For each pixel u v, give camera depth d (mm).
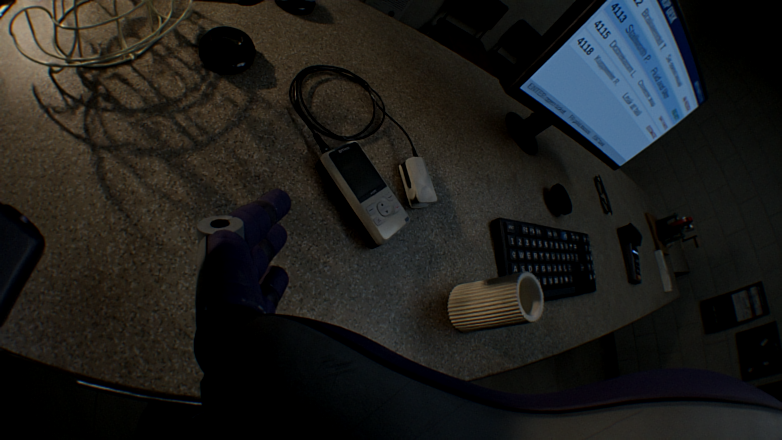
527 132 647
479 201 471
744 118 1430
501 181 533
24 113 183
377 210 324
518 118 690
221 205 267
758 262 1149
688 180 1845
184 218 243
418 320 316
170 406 668
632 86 421
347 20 521
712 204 1609
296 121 359
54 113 204
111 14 279
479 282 334
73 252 175
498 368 336
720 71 1644
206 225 93
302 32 442
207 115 300
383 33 562
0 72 175
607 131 516
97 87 240
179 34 323
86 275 174
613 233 777
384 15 602
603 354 2030
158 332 188
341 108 408
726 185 1523
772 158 1181
